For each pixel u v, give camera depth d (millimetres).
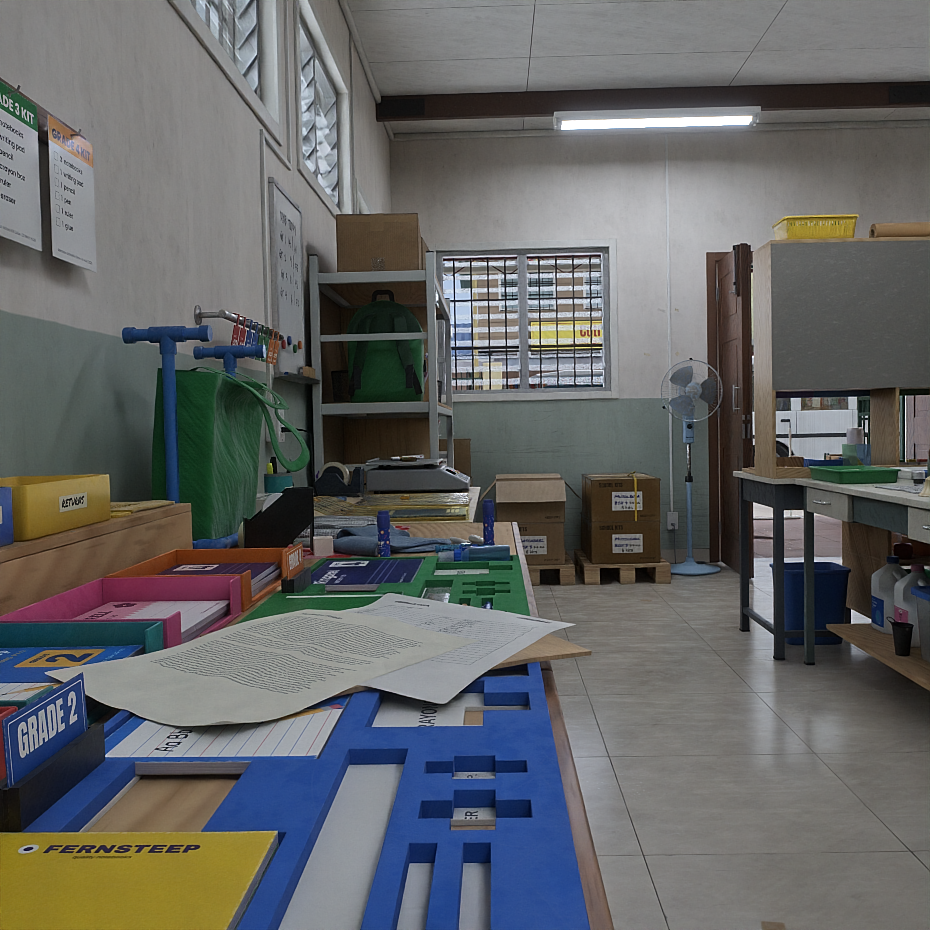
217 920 344
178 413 1556
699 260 6076
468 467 5772
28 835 420
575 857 391
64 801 461
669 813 2200
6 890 369
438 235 6115
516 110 5355
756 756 2563
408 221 3235
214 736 564
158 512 1280
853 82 5291
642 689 3241
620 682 3335
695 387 5601
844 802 2237
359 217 3230
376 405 3190
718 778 2411
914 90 5283
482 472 6171
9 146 1200
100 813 472
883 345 3526
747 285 5411
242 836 416
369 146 5071
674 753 2602
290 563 1035
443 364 6204
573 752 2630
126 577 1042
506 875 377
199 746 547
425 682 658
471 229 6108
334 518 1783
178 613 826
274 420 2643
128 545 1172
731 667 3504
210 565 1244
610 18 4402
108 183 1582
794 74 5156
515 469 6164
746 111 5279
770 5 4289
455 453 5769
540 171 6080
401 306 3281
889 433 3600
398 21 4388
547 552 5421
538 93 5347
